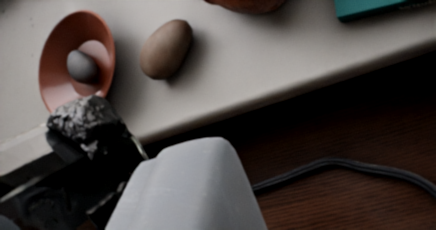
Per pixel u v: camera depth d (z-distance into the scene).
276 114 0.393
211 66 0.358
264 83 0.333
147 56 0.364
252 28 0.341
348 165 0.351
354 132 0.357
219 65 0.354
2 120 0.497
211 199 0.052
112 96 0.410
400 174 0.329
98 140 0.073
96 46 0.418
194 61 0.366
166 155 0.061
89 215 0.067
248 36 0.343
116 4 0.417
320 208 0.367
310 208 0.371
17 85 0.486
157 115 0.382
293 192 0.380
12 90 0.491
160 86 0.382
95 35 0.415
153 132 0.384
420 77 0.333
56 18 0.460
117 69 0.409
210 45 0.360
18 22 0.495
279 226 0.384
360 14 0.290
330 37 0.309
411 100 0.336
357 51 0.299
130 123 0.396
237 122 0.412
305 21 0.320
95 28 0.408
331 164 0.359
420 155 0.329
